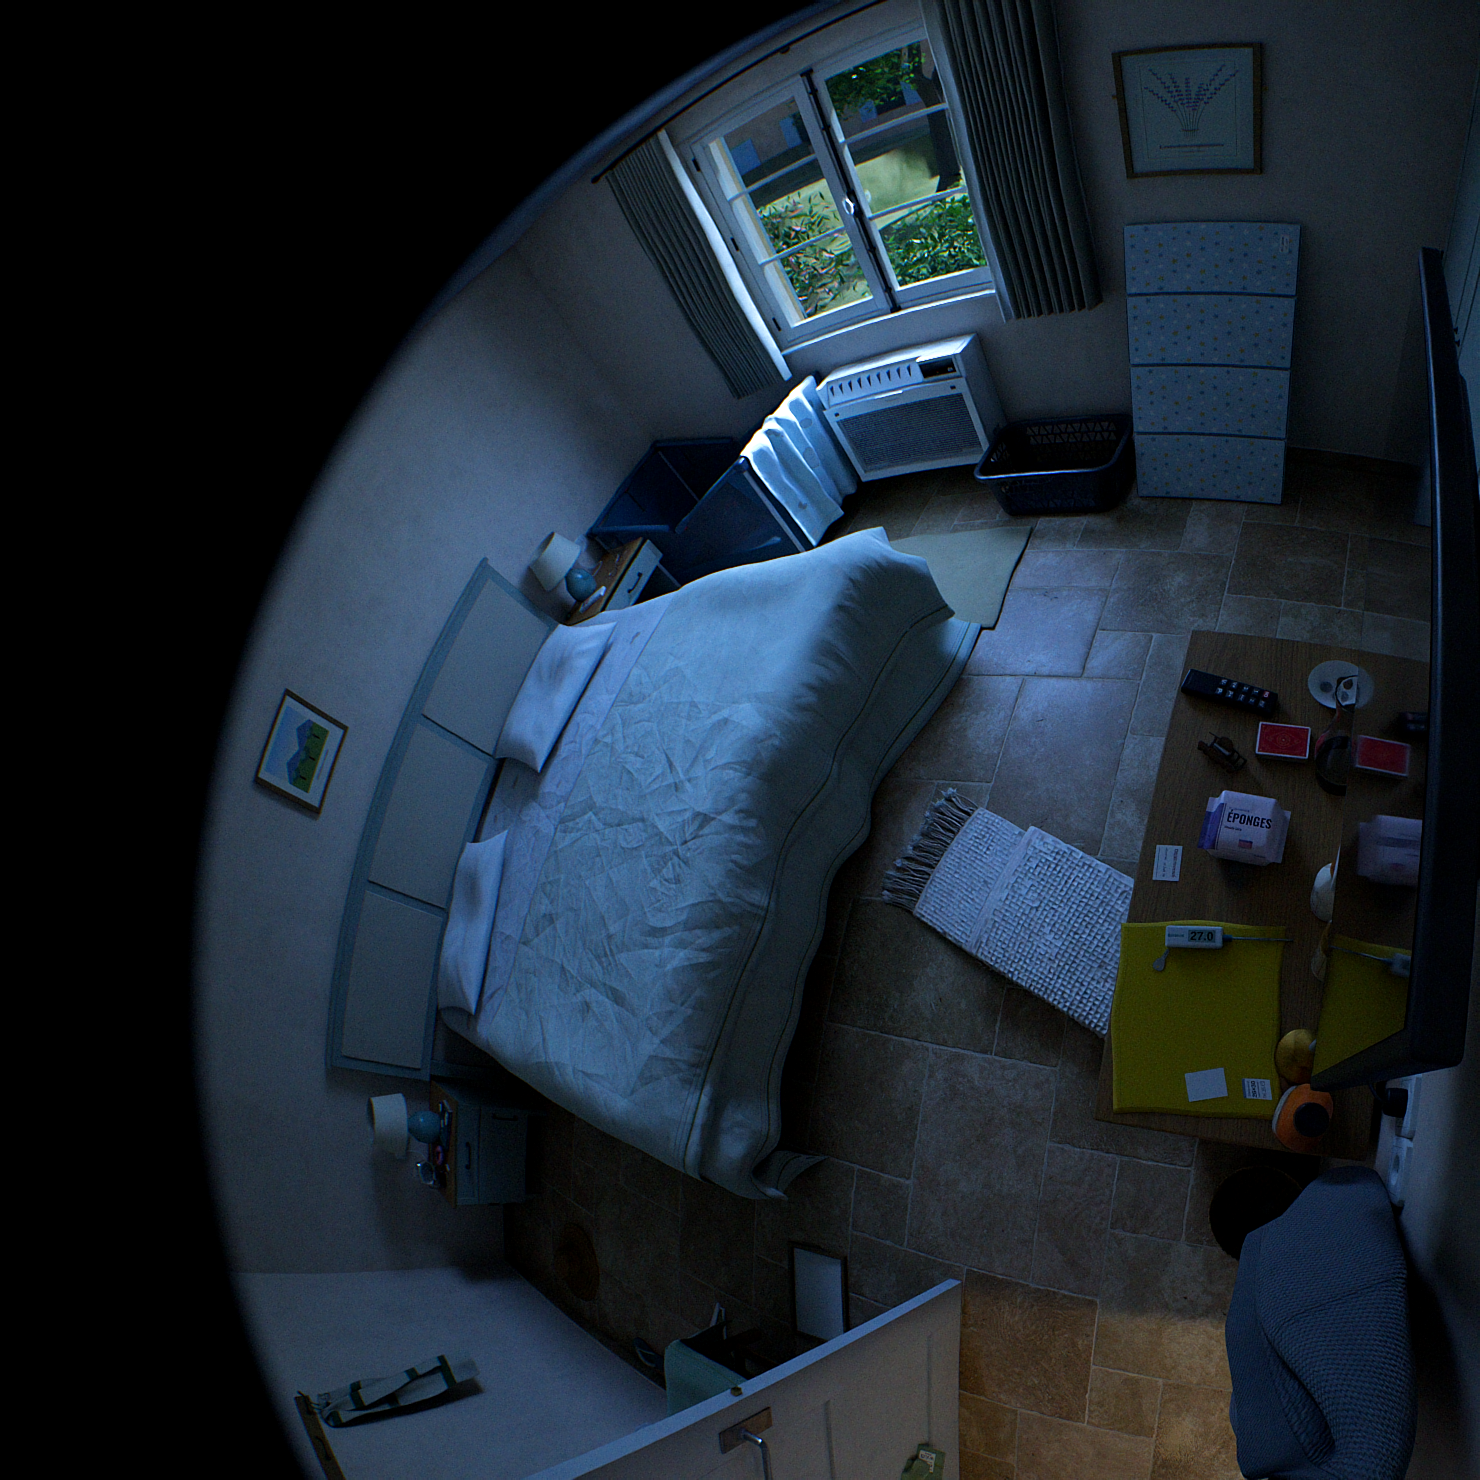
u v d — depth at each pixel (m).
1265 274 1.328
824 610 1.489
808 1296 1.721
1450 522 0.265
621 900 1.353
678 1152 1.234
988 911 1.801
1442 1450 0.461
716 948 1.347
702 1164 1.298
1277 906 1.077
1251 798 1.038
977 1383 1.692
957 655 2.083
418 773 1.007
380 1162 0.905
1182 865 1.089
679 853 1.348
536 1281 1.647
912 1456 1.366
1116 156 0.874
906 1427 1.356
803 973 1.747
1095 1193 1.794
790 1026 1.680
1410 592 0.338
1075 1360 1.710
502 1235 1.625
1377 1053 0.290
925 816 1.977
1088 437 2.106
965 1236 1.771
